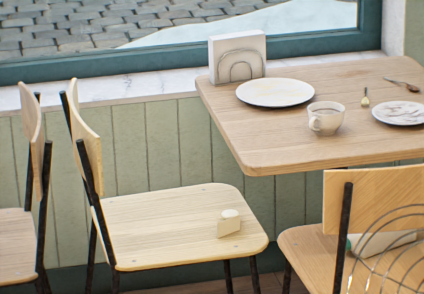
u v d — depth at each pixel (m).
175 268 3.414
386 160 2.536
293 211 3.425
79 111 3.148
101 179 2.521
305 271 2.598
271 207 3.403
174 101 3.196
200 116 3.232
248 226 2.811
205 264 3.431
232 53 2.925
